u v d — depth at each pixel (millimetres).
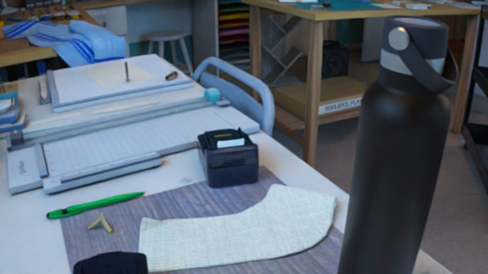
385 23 293
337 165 2176
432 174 312
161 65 1127
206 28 3178
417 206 320
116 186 592
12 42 1202
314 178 611
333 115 2211
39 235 484
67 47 1193
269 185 593
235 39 3345
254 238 477
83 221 513
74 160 630
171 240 478
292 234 482
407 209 320
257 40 2212
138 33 3228
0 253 448
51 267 434
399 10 1840
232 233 486
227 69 973
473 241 1572
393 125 295
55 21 1618
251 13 2157
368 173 324
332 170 2129
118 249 466
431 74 274
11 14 2023
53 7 2154
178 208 543
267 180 605
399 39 275
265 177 613
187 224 504
